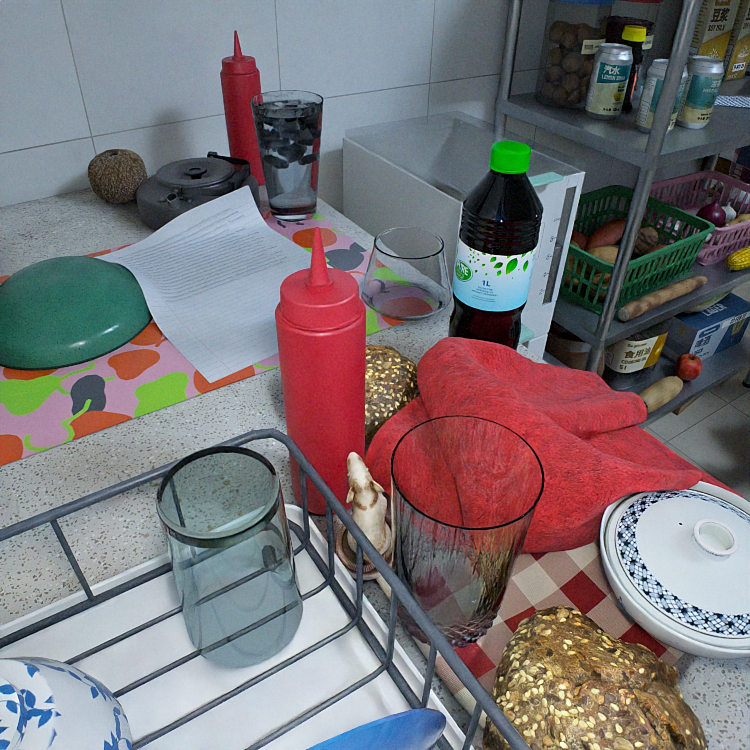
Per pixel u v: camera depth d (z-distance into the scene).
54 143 0.843
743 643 0.310
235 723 0.324
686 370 1.632
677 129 1.086
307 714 0.314
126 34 0.819
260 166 0.889
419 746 0.180
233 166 0.820
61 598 0.383
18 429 0.498
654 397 1.533
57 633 0.360
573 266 1.258
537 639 0.338
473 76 1.171
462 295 0.515
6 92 0.778
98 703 0.290
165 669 0.331
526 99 1.205
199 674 0.344
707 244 1.520
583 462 0.387
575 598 0.389
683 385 1.658
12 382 0.545
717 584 0.325
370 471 0.457
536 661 0.322
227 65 0.801
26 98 0.794
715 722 0.330
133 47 0.832
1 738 0.244
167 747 0.313
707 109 1.066
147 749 0.312
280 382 0.555
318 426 0.385
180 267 0.710
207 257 0.729
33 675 0.274
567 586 0.396
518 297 0.506
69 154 0.862
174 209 0.755
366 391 0.493
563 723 0.293
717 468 1.610
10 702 0.256
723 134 1.075
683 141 1.032
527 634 0.345
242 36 0.904
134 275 0.642
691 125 1.087
